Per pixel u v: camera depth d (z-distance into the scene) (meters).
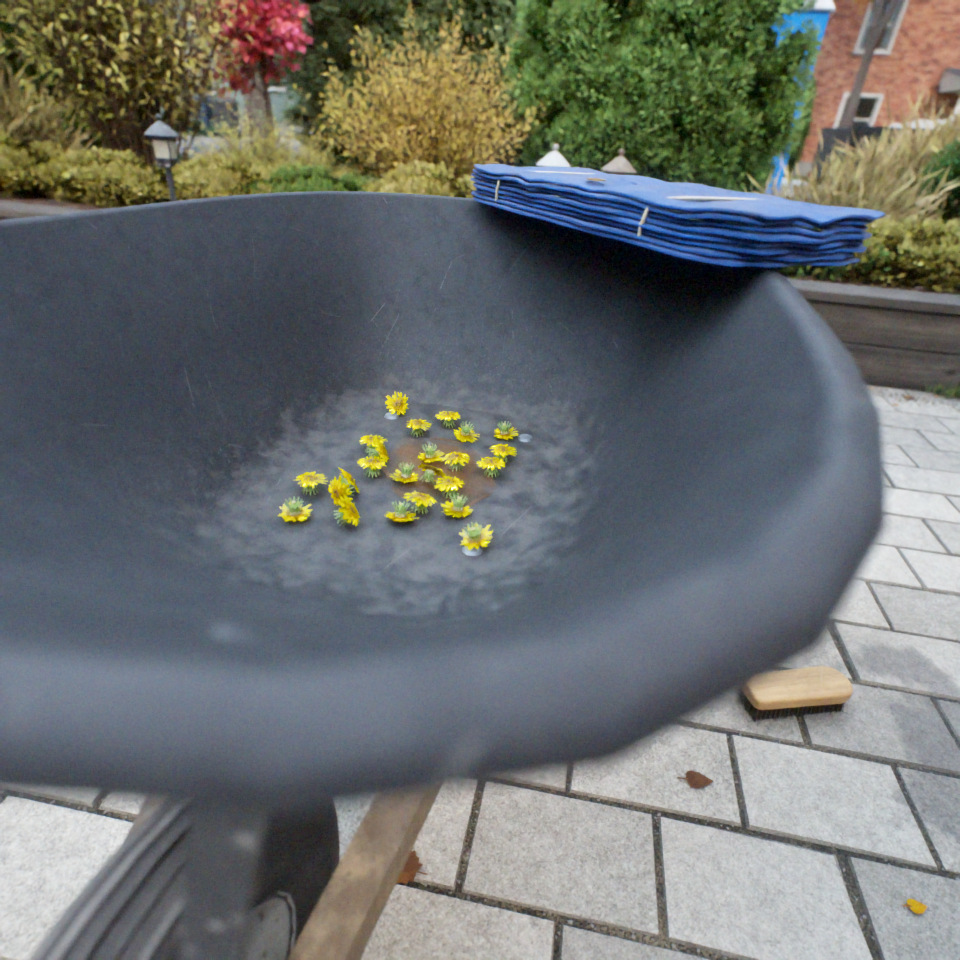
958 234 2.840
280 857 0.442
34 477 0.480
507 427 0.855
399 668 0.125
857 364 2.438
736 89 3.597
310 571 0.582
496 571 0.608
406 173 3.277
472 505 0.712
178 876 0.364
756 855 0.791
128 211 0.653
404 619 0.495
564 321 0.941
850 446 0.235
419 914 0.705
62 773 0.112
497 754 0.120
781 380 0.361
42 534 0.427
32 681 0.118
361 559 0.612
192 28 3.553
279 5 4.429
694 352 0.629
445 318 0.983
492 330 0.971
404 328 0.982
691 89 3.584
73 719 0.113
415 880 0.741
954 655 1.133
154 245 0.675
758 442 0.325
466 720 0.119
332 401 0.905
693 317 0.701
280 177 3.301
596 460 0.768
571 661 0.131
